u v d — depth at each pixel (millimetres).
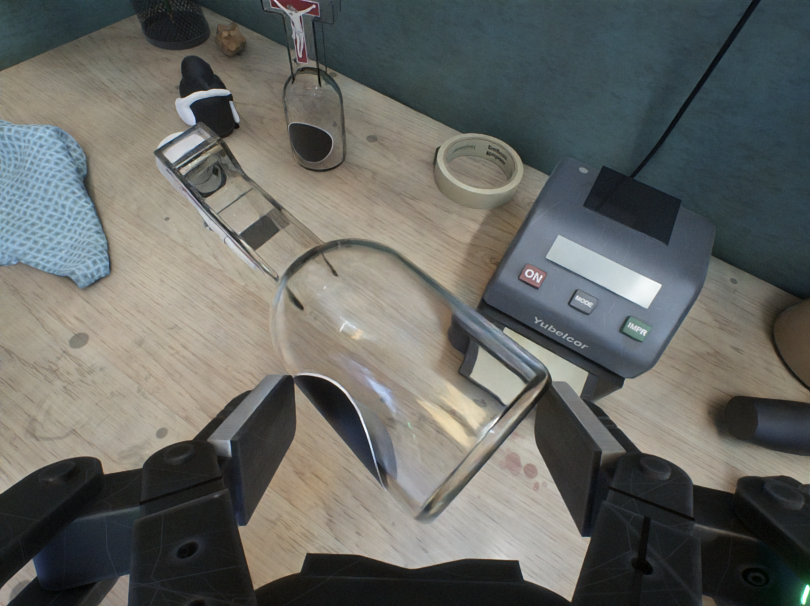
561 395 104
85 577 69
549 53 366
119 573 70
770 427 277
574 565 262
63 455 265
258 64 504
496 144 434
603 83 359
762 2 270
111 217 365
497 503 276
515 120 432
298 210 390
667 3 297
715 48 300
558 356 279
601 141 398
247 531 254
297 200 397
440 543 260
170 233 362
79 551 67
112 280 333
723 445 312
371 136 456
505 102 423
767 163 335
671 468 73
